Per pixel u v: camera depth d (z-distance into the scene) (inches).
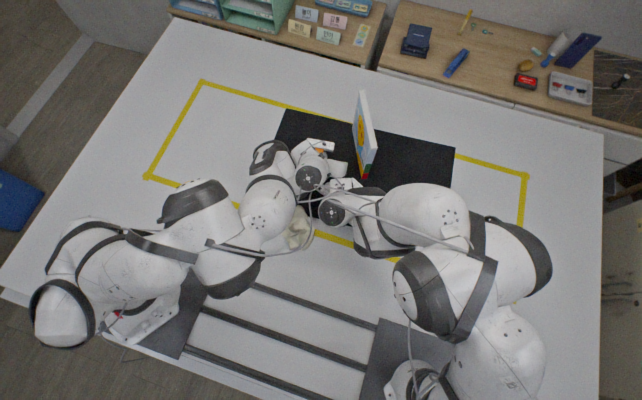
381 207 23.61
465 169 45.89
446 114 49.20
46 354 64.74
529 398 15.85
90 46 93.48
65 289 23.02
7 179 67.44
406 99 50.06
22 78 88.94
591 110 52.18
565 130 48.58
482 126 48.55
